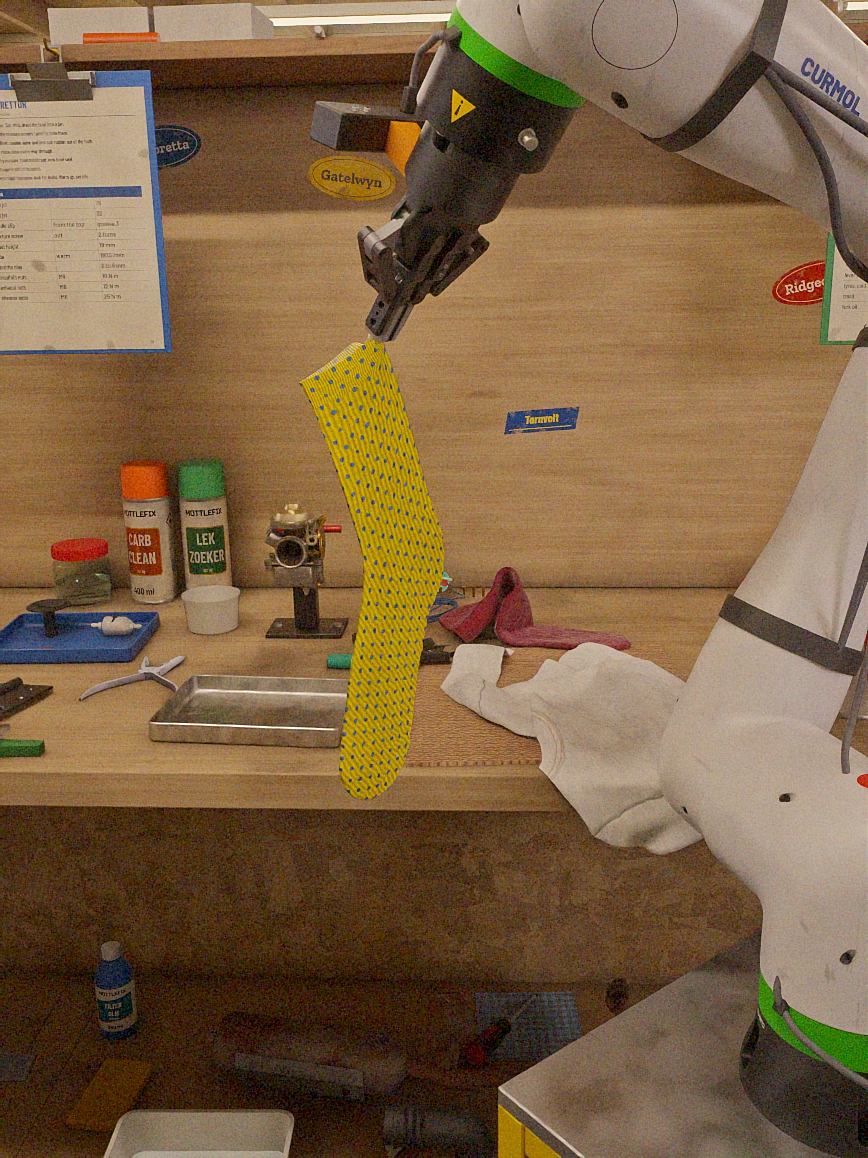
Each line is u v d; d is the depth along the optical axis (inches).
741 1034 35.65
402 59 51.58
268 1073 62.20
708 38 21.93
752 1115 32.27
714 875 69.75
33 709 48.42
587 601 62.53
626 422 62.36
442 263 32.57
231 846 71.00
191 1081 64.13
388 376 35.00
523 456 63.19
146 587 62.85
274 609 61.98
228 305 61.76
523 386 62.12
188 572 63.02
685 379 61.54
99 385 63.36
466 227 32.43
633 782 40.86
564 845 69.73
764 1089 32.22
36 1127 60.88
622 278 60.26
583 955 71.81
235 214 60.41
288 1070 61.93
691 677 37.75
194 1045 67.10
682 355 61.20
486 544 64.70
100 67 52.40
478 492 63.89
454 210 30.20
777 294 60.03
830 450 35.80
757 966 39.06
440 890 71.07
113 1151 54.86
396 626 37.28
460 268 33.83
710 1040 35.40
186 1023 69.06
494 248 60.19
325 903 71.77
